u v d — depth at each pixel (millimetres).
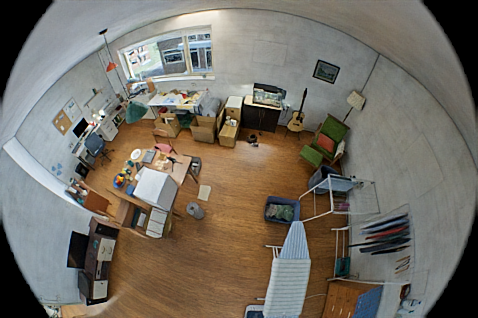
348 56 1561
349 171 2440
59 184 1255
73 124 1886
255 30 1712
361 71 1665
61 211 820
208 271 1696
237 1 834
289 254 1165
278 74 2373
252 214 2247
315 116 2975
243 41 1930
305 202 2356
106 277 1152
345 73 1869
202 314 1232
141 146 3000
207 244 1946
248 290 1531
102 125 2598
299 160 2872
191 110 3594
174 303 1290
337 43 1457
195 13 1479
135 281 1379
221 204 2332
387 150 1383
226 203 2345
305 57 1922
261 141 3130
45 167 1050
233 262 1799
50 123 1080
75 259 735
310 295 1383
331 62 1813
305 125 3285
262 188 2513
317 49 1711
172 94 2956
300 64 2071
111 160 2741
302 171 2722
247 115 2971
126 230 1895
